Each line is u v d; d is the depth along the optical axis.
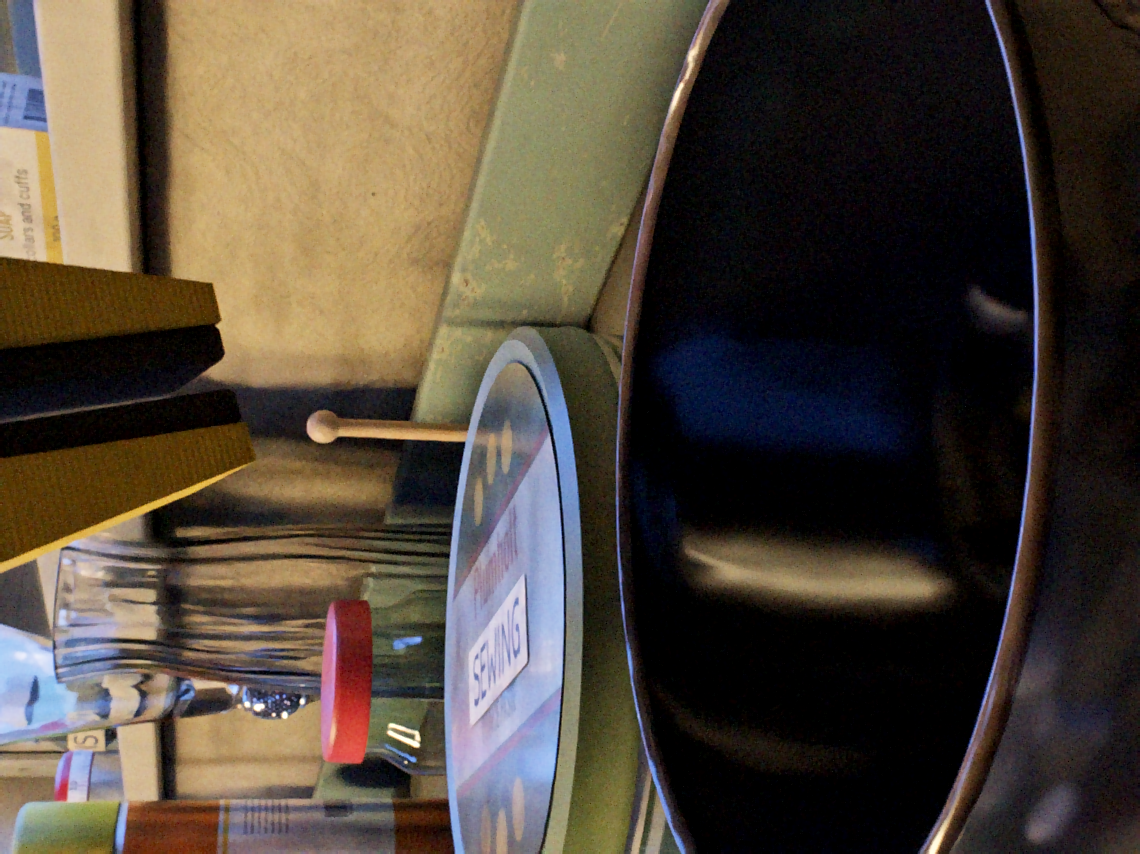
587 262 0.504
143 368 0.069
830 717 0.180
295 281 0.538
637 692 0.177
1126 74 0.093
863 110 0.179
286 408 0.615
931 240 0.190
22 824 0.686
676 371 0.195
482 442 0.392
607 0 0.400
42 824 0.688
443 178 0.494
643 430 0.193
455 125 0.472
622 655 0.278
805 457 0.198
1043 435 0.088
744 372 0.197
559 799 0.281
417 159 0.485
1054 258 0.089
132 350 0.068
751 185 0.186
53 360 0.066
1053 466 0.088
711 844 0.157
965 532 0.193
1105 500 0.088
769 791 0.169
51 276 0.066
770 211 0.189
